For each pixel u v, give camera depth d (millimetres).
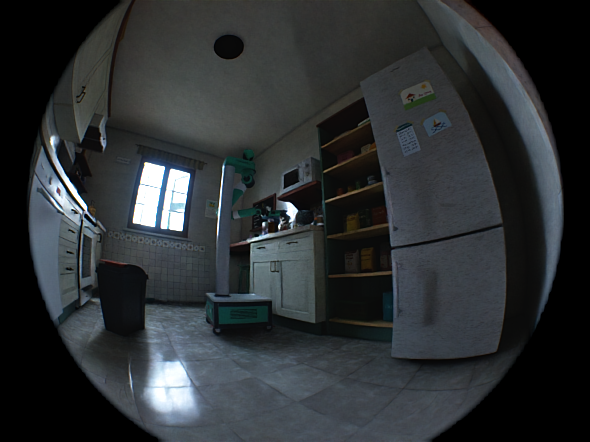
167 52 1514
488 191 656
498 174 1019
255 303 1631
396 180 1044
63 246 716
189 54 1622
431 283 800
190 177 3292
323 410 503
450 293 715
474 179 717
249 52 1733
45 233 421
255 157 3803
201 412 418
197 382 639
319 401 571
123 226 2371
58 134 857
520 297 695
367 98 1268
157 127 2680
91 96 1002
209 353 1017
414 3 992
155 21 1084
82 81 686
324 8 1258
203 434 289
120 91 1792
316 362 978
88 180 2046
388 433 289
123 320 912
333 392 634
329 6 1233
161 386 507
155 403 366
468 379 393
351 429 362
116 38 835
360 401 532
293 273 1792
